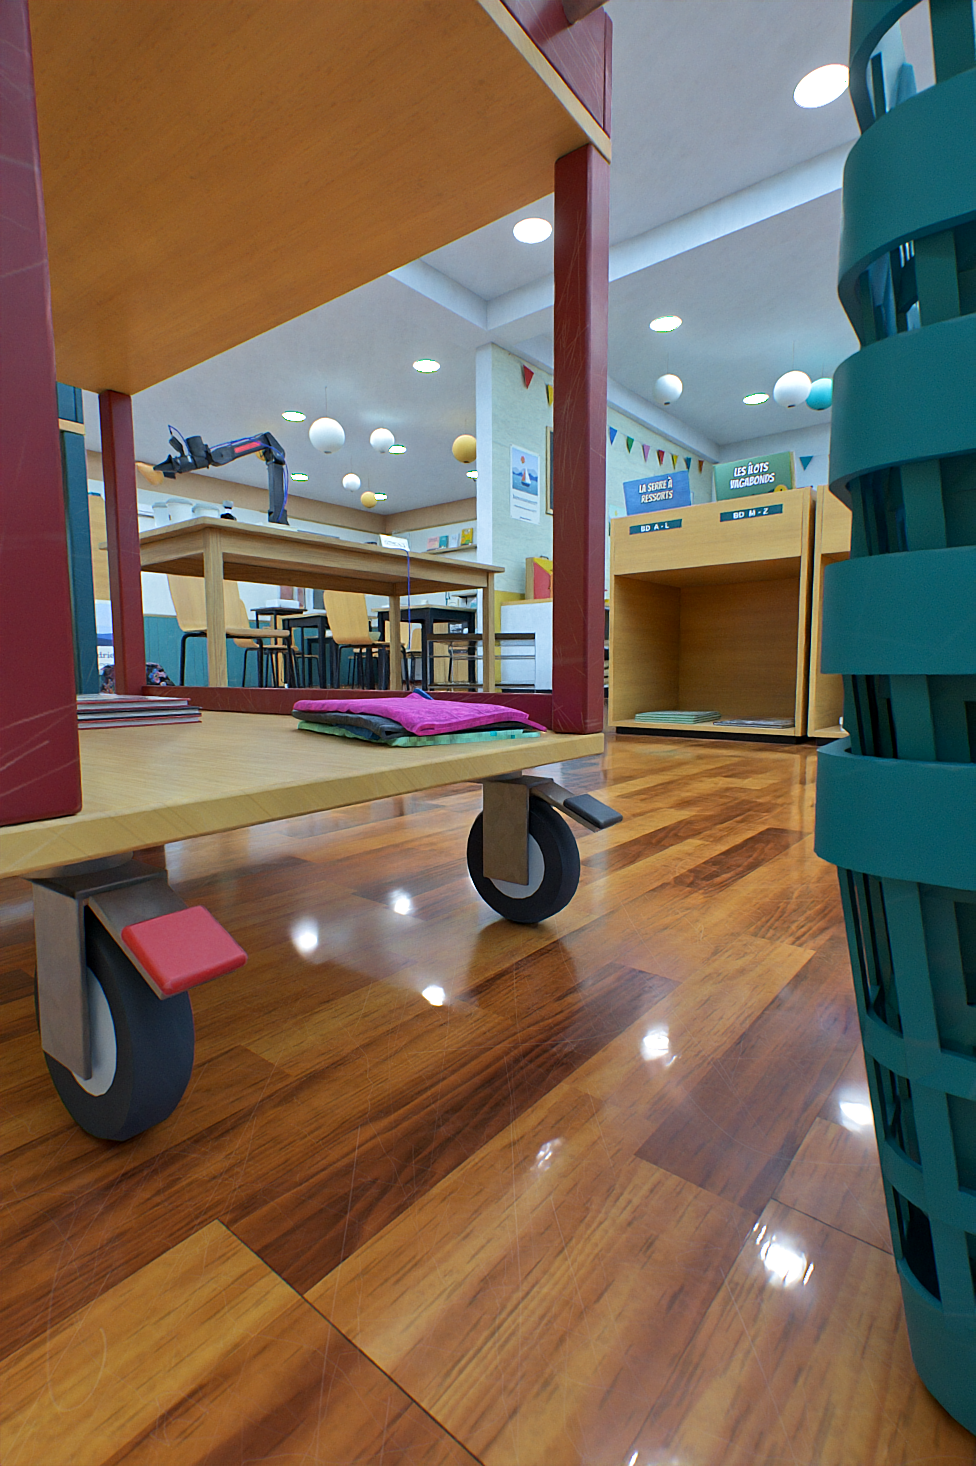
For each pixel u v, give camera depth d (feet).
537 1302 0.940
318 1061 1.510
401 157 2.166
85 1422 0.801
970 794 0.639
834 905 2.473
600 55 2.116
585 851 3.207
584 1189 1.138
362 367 20.283
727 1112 1.332
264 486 33.383
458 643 14.691
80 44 1.788
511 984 1.867
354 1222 1.075
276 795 1.336
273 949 2.112
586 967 1.970
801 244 14.604
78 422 4.663
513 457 18.161
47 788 1.025
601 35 2.114
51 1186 1.158
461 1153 1.223
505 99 1.952
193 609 11.965
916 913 0.694
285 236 2.553
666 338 18.639
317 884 2.742
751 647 9.534
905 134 0.635
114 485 3.971
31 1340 0.898
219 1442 0.778
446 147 2.126
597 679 2.302
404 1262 1.003
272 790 1.328
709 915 2.377
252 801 1.295
